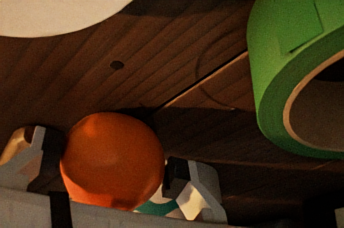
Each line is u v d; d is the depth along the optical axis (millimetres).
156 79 162
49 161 162
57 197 131
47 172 167
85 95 174
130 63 152
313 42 86
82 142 163
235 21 129
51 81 164
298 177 273
